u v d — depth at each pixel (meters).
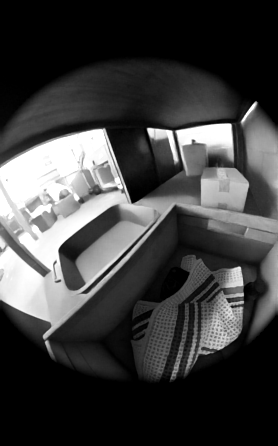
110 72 0.098
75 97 0.152
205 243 0.257
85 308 0.104
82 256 0.429
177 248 0.326
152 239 0.200
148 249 0.196
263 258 0.138
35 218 1.265
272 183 0.236
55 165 3.442
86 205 1.812
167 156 1.154
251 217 0.135
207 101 0.288
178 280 0.220
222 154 0.937
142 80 0.157
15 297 0.365
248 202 0.383
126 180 0.718
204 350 0.067
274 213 0.225
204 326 0.101
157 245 0.221
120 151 0.619
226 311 0.109
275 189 0.214
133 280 0.179
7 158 0.162
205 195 0.419
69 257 0.390
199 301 0.169
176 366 0.054
